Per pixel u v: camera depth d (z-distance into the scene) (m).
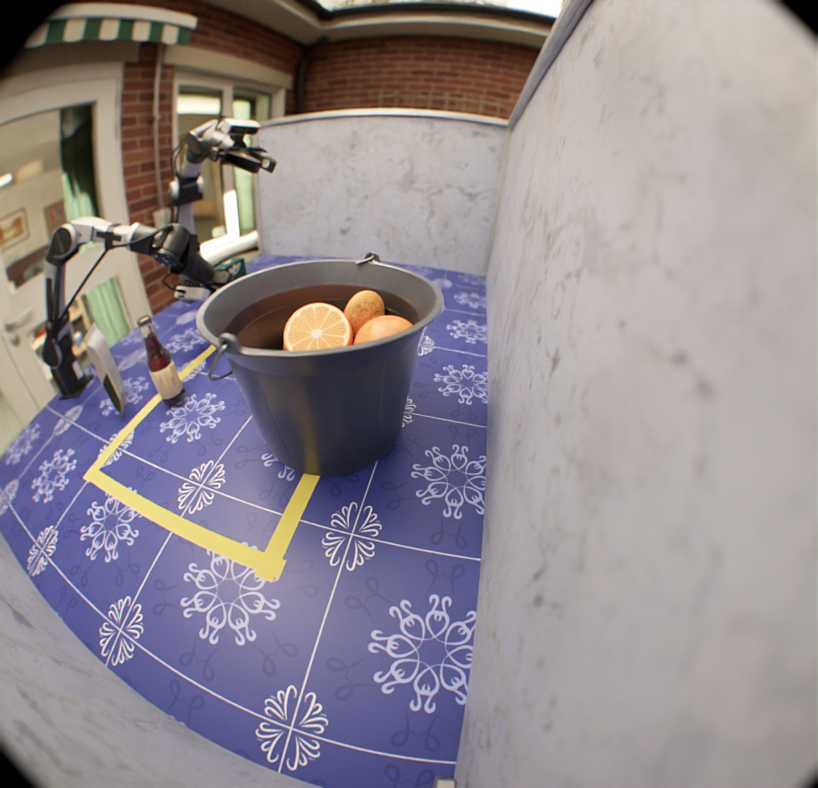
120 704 0.108
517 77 1.611
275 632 0.263
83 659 0.129
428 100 1.887
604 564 0.113
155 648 0.205
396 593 0.319
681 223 0.085
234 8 0.638
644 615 0.077
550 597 0.154
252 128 0.417
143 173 0.967
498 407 0.466
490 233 1.093
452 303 0.954
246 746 0.158
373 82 1.801
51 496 0.284
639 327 0.121
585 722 0.075
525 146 0.511
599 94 0.142
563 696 0.099
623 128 0.120
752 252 0.052
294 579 0.314
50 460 0.331
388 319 0.410
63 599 0.187
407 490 0.429
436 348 0.728
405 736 0.198
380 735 0.197
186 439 0.441
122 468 0.371
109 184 0.797
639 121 0.101
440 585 0.331
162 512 0.337
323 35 1.356
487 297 0.993
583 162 0.193
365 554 0.352
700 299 0.079
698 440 0.076
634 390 0.120
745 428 0.057
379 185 1.043
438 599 0.318
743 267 0.056
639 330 0.120
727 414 0.064
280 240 1.239
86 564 0.240
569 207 0.231
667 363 0.098
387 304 0.488
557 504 0.182
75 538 0.258
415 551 0.362
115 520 0.304
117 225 0.352
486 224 1.089
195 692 0.186
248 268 1.130
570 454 0.180
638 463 0.108
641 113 0.096
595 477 0.143
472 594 0.325
